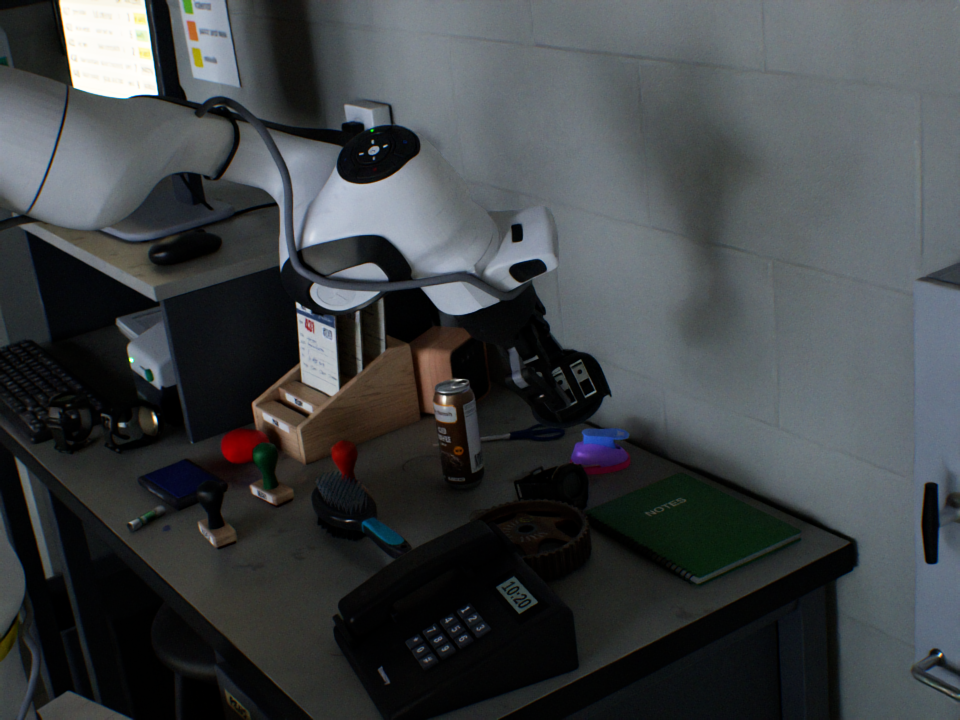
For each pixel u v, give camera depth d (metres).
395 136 1.205
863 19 1.381
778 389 1.645
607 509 1.717
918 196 1.391
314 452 1.969
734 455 1.747
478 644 1.410
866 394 1.529
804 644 1.638
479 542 1.507
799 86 1.476
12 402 2.275
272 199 2.363
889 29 1.359
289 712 1.463
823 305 1.543
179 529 1.833
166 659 2.052
